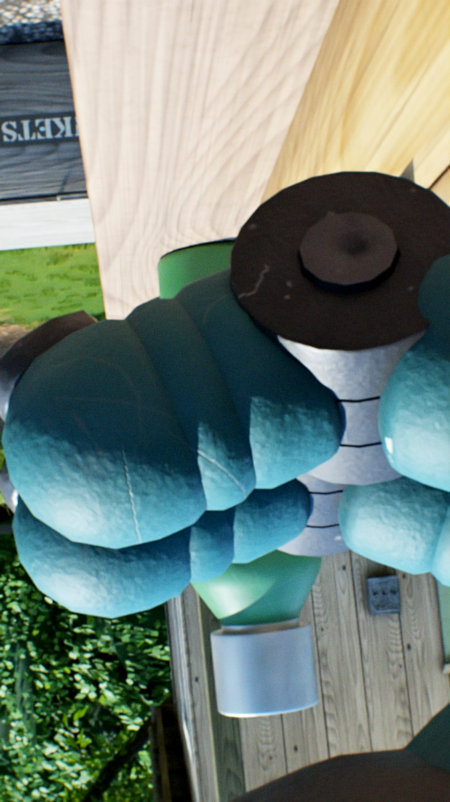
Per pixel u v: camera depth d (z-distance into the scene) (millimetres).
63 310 5346
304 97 491
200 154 574
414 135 324
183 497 61
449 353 58
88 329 63
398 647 5537
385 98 353
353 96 397
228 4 406
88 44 428
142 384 60
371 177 65
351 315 60
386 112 353
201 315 62
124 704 41653
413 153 327
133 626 41425
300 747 5469
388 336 59
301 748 5469
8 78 2371
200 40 435
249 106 512
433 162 308
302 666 758
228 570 747
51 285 4834
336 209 64
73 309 5426
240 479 62
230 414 60
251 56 455
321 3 413
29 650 43046
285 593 754
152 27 419
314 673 770
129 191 627
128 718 41326
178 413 60
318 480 74
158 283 799
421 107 315
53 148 2363
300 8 416
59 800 45983
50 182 2356
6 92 2368
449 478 62
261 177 625
